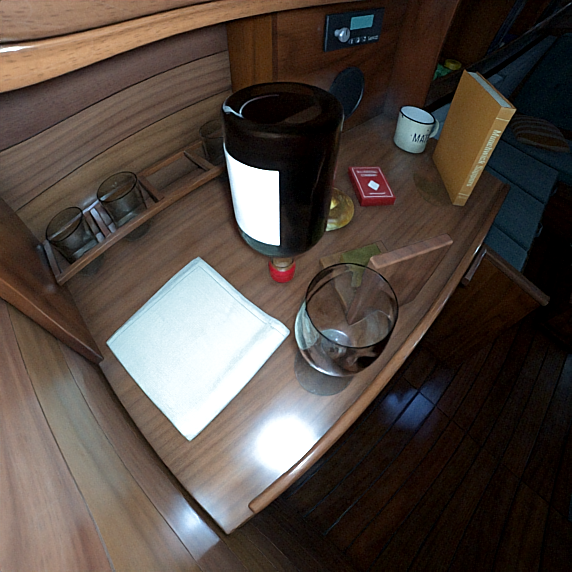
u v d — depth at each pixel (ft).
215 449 1.077
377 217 1.719
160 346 1.295
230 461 1.052
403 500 3.087
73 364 0.976
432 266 1.135
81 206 1.498
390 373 1.140
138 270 1.532
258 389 1.214
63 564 0.361
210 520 0.927
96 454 0.648
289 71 1.420
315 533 2.548
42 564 0.343
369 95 2.099
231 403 1.182
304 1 0.800
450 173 1.802
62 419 0.621
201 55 1.415
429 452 3.416
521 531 2.828
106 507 0.508
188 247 1.608
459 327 3.410
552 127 4.864
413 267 1.068
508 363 4.011
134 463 0.821
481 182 1.956
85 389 0.922
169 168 1.829
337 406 1.171
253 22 1.227
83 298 1.439
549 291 4.615
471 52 2.968
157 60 1.263
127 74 1.205
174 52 1.294
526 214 3.864
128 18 0.532
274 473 1.028
